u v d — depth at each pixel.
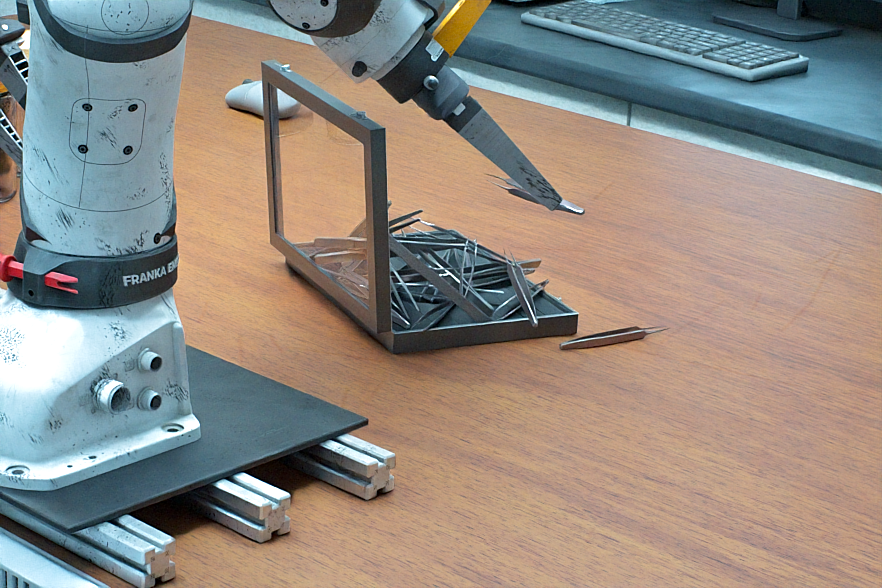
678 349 1.869
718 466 1.622
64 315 1.467
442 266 1.925
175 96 1.462
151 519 1.476
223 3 3.390
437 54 1.737
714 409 1.736
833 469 1.628
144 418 1.513
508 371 1.794
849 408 1.754
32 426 1.436
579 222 2.225
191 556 1.425
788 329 1.936
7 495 1.415
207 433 1.537
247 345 1.819
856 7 3.216
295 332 1.856
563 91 2.910
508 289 1.951
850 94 2.757
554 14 3.050
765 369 1.832
